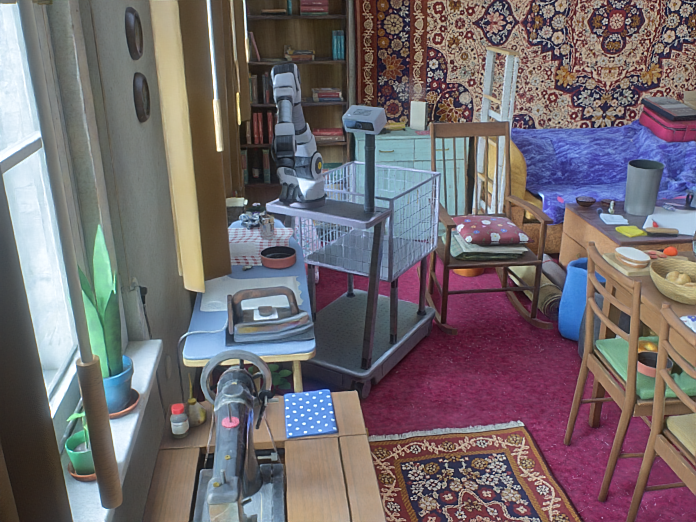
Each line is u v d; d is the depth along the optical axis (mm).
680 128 4669
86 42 1514
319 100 4624
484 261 3492
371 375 2993
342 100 4648
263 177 4930
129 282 1704
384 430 2807
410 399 3021
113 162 1596
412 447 2685
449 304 3944
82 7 1495
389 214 2850
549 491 2444
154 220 2240
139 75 2028
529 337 3560
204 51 1551
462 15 4752
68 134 1447
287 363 3156
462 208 4874
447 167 4745
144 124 2146
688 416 2091
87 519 1147
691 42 5016
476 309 3879
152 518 1298
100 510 1167
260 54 4688
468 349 3443
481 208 4862
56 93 1388
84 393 443
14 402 368
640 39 4964
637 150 4825
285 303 1991
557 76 4995
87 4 1538
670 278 2290
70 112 1429
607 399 2656
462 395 3049
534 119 5101
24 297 349
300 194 2238
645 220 3884
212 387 1407
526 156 4713
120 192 1773
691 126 4666
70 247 409
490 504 2388
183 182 1580
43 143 384
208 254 1719
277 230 2610
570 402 2992
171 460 1459
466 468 2570
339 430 1556
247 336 1755
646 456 2121
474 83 4947
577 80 5027
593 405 2783
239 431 1200
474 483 2491
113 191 1698
